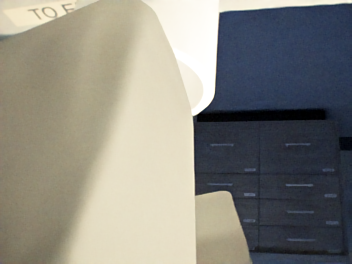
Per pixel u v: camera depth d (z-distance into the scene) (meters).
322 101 2.064
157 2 0.148
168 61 0.056
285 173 1.972
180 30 0.148
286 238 1.828
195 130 2.200
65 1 0.258
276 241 1.832
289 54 1.698
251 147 2.078
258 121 2.137
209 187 2.030
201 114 2.331
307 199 1.888
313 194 1.892
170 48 0.074
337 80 1.857
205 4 0.166
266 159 2.029
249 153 2.065
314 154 1.982
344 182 2.348
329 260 1.722
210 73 0.160
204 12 0.164
